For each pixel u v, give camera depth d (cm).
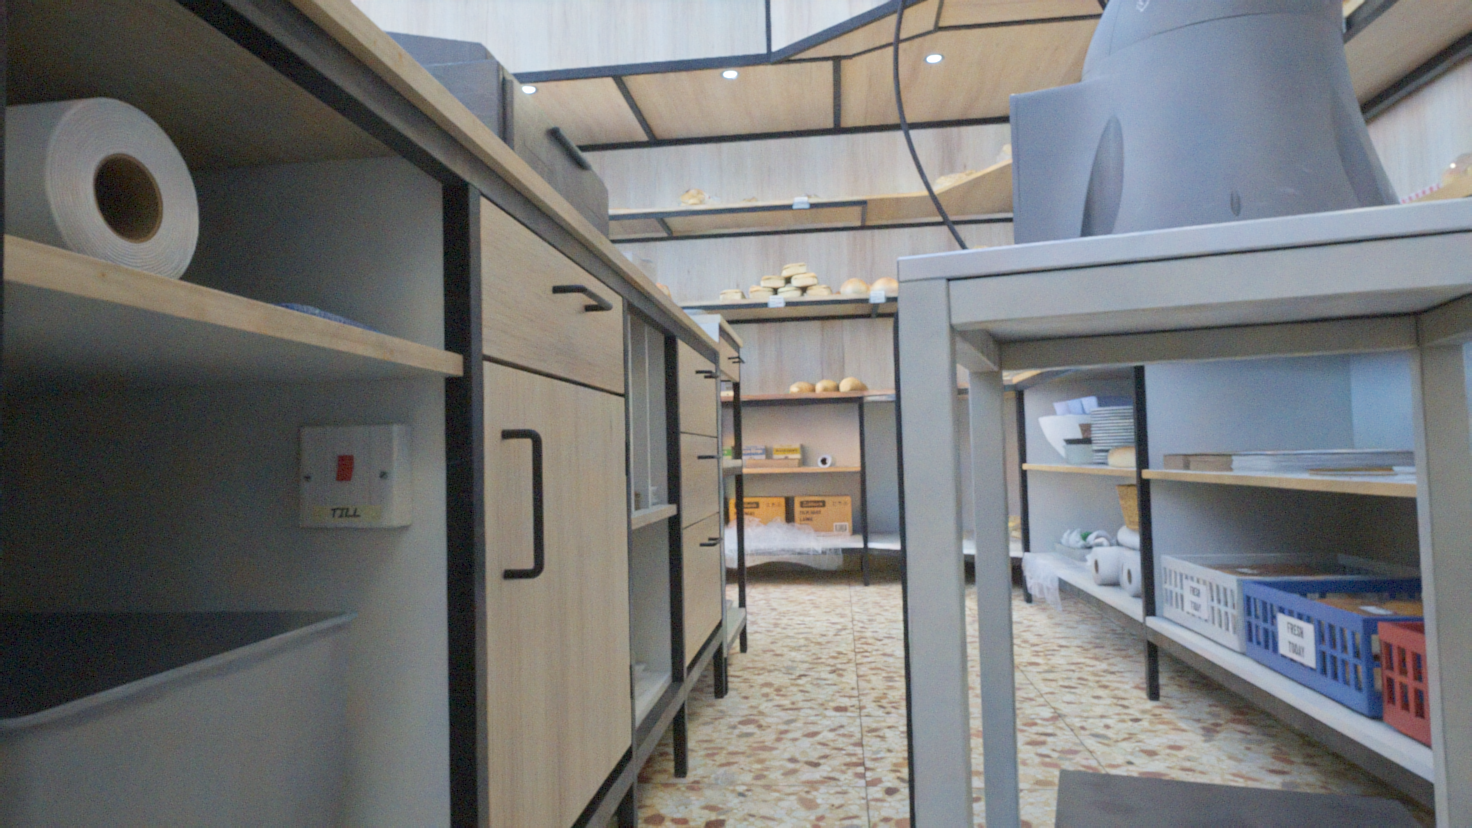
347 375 74.0
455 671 76.3
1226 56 59.3
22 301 39.1
